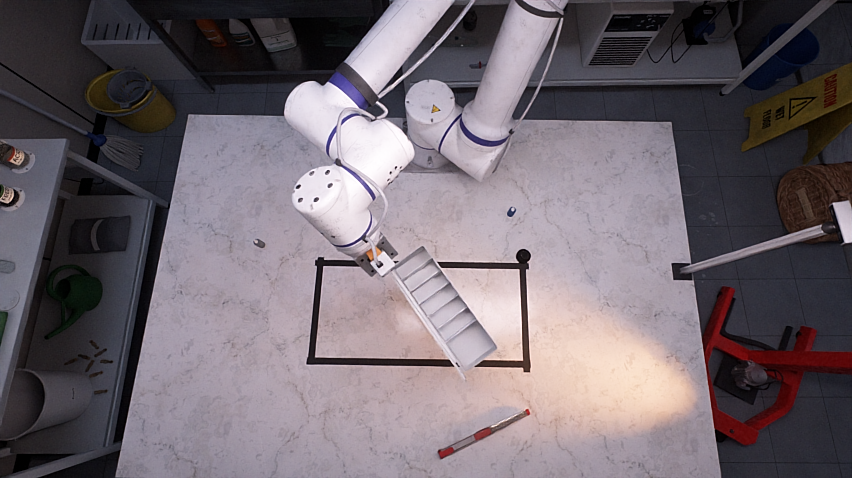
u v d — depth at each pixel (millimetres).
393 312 1365
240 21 2384
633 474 1226
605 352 1318
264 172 1507
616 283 1375
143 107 2198
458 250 1415
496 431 1264
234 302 1385
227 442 1272
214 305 1383
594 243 1412
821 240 1994
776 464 1912
